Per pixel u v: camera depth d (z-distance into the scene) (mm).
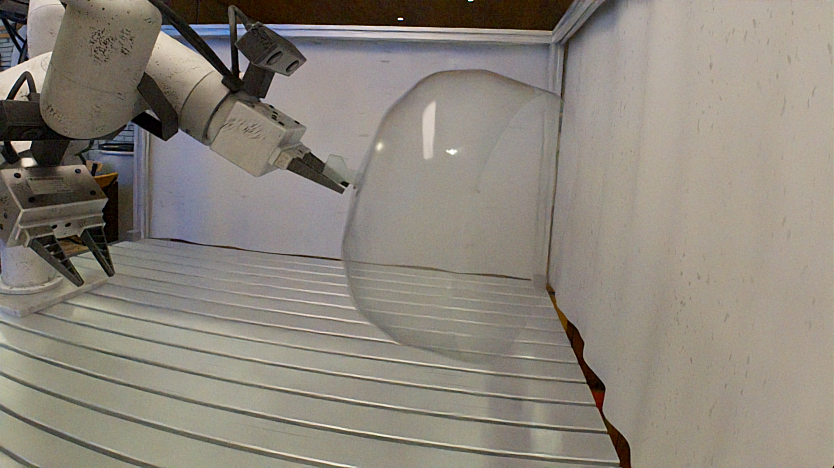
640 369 481
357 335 744
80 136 359
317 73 1160
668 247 441
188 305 809
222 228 1231
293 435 478
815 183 230
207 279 956
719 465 286
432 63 1118
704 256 365
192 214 1241
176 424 472
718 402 318
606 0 738
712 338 340
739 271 315
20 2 581
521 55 1086
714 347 335
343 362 652
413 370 641
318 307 851
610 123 678
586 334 702
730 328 317
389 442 479
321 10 5085
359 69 1146
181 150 1244
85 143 536
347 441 476
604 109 736
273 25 1126
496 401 571
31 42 535
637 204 512
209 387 555
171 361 607
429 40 1089
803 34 247
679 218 411
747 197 312
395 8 4838
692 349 368
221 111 416
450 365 662
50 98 339
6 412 437
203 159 1220
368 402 555
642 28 565
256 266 1080
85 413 463
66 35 321
